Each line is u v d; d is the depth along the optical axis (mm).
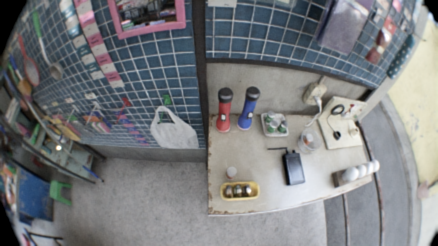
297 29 323
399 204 994
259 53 406
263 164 540
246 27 333
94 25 231
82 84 413
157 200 1190
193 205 1203
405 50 168
